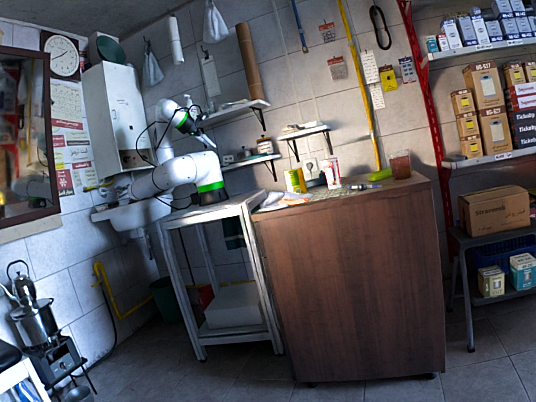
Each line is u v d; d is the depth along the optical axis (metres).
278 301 1.034
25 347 1.066
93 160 1.830
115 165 1.776
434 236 0.851
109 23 1.781
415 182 0.864
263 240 1.014
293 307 1.021
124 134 1.833
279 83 1.755
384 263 0.908
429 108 1.510
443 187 1.551
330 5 1.591
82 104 1.781
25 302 1.052
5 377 0.645
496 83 1.227
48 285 1.366
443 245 1.619
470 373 0.891
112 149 1.766
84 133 1.778
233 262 2.031
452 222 1.562
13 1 1.105
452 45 1.252
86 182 1.748
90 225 1.729
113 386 1.274
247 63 1.696
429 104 1.506
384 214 0.886
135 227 1.705
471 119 1.297
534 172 1.396
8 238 1.149
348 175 1.724
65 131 1.634
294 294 1.012
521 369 0.791
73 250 1.574
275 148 1.824
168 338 1.733
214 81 1.854
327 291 0.976
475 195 1.076
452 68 1.457
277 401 1.049
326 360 1.018
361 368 0.984
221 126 1.904
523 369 0.786
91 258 1.688
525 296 1.183
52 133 1.540
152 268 2.190
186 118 1.537
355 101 1.647
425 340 0.902
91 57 1.853
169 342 1.680
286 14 1.672
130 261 1.995
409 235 0.873
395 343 0.935
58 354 1.226
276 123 1.798
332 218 0.935
